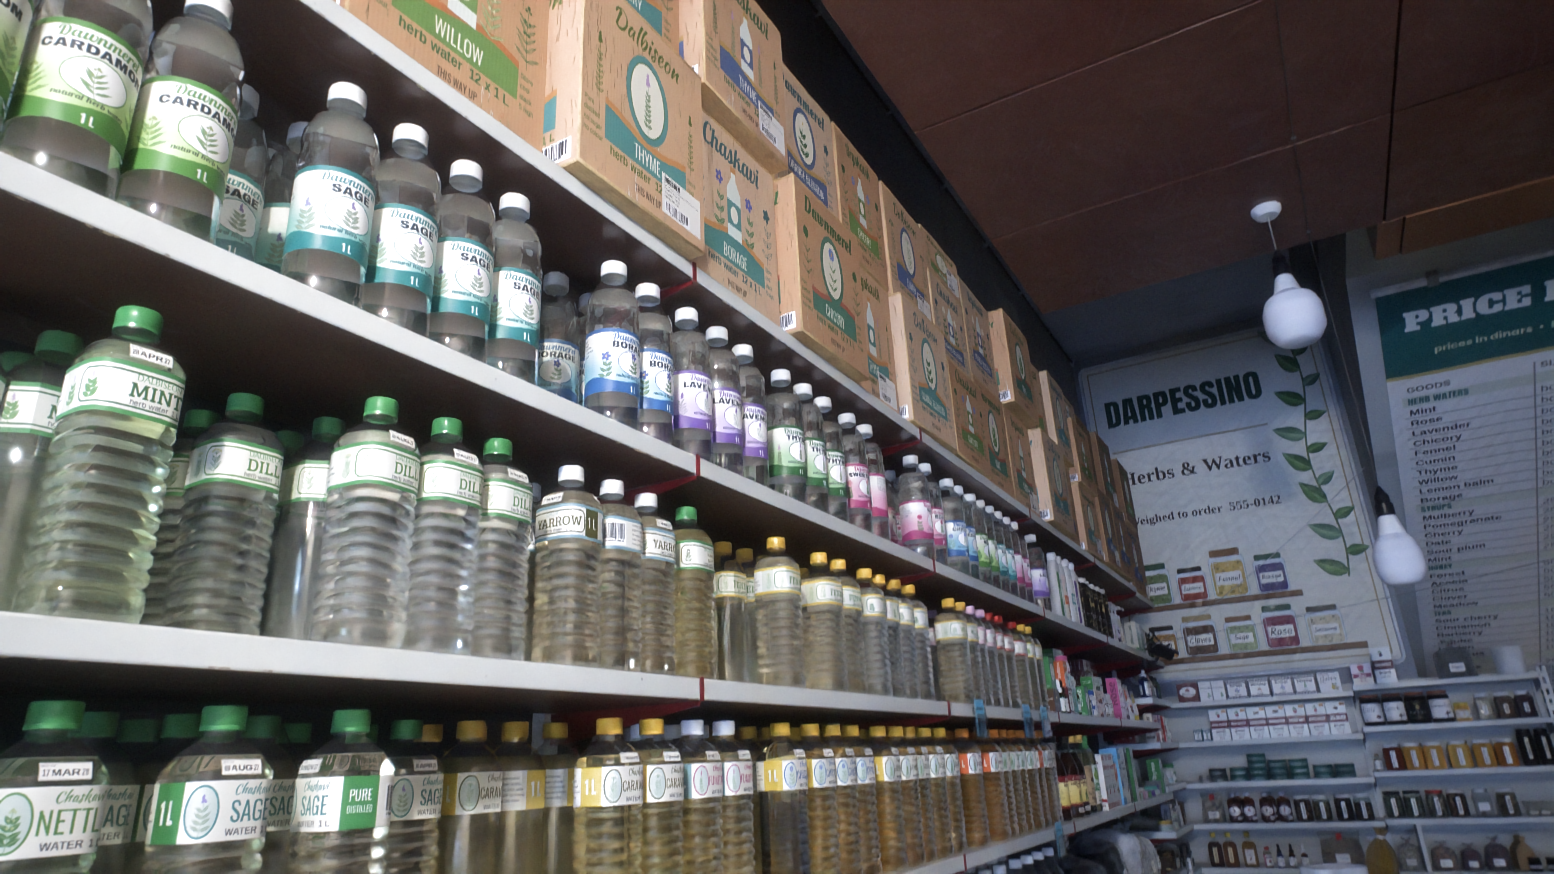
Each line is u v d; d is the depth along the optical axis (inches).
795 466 67.12
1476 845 176.18
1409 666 189.24
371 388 40.38
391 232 39.48
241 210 37.20
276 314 33.74
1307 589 201.40
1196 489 217.95
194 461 35.53
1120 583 172.36
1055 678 122.79
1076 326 223.04
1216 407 221.13
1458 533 179.26
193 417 38.20
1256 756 189.10
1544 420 158.64
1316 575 201.31
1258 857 192.99
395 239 39.40
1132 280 126.07
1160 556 218.30
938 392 96.33
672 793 46.98
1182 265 122.80
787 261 71.22
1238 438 216.82
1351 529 200.40
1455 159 103.15
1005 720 98.33
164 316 33.49
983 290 175.02
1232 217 112.22
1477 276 144.22
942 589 94.68
